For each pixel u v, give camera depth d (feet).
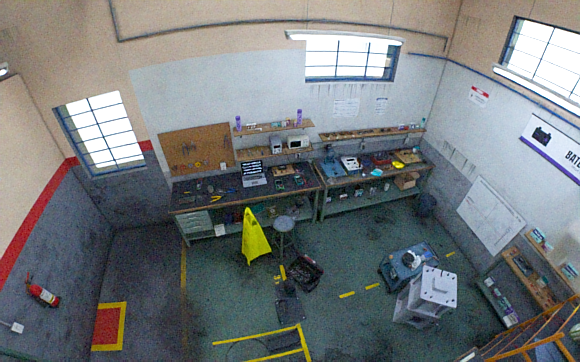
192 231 10.616
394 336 8.298
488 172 9.198
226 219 12.070
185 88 8.183
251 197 10.239
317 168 11.862
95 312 8.050
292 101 9.871
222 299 9.477
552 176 6.193
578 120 4.966
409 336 8.238
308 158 12.226
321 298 9.710
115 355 6.937
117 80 7.050
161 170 10.197
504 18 6.503
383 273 10.035
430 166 12.383
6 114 4.866
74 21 5.183
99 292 8.815
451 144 11.235
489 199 9.249
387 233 12.409
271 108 9.830
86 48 5.896
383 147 13.167
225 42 7.512
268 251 11.054
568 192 5.634
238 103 9.262
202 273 10.354
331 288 10.073
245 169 11.035
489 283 8.866
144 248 11.074
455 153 11.070
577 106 3.787
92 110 7.577
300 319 8.954
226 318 8.846
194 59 7.579
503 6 6.342
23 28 4.550
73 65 6.044
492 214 9.143
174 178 10.706
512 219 8.078
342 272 10.685
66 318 6.213
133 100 7.759
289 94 9.616
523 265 7.192
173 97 8.253
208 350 7.759
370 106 11.061
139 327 8.027
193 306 9.097
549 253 1.003
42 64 5.516
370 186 14.181
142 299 9.005
